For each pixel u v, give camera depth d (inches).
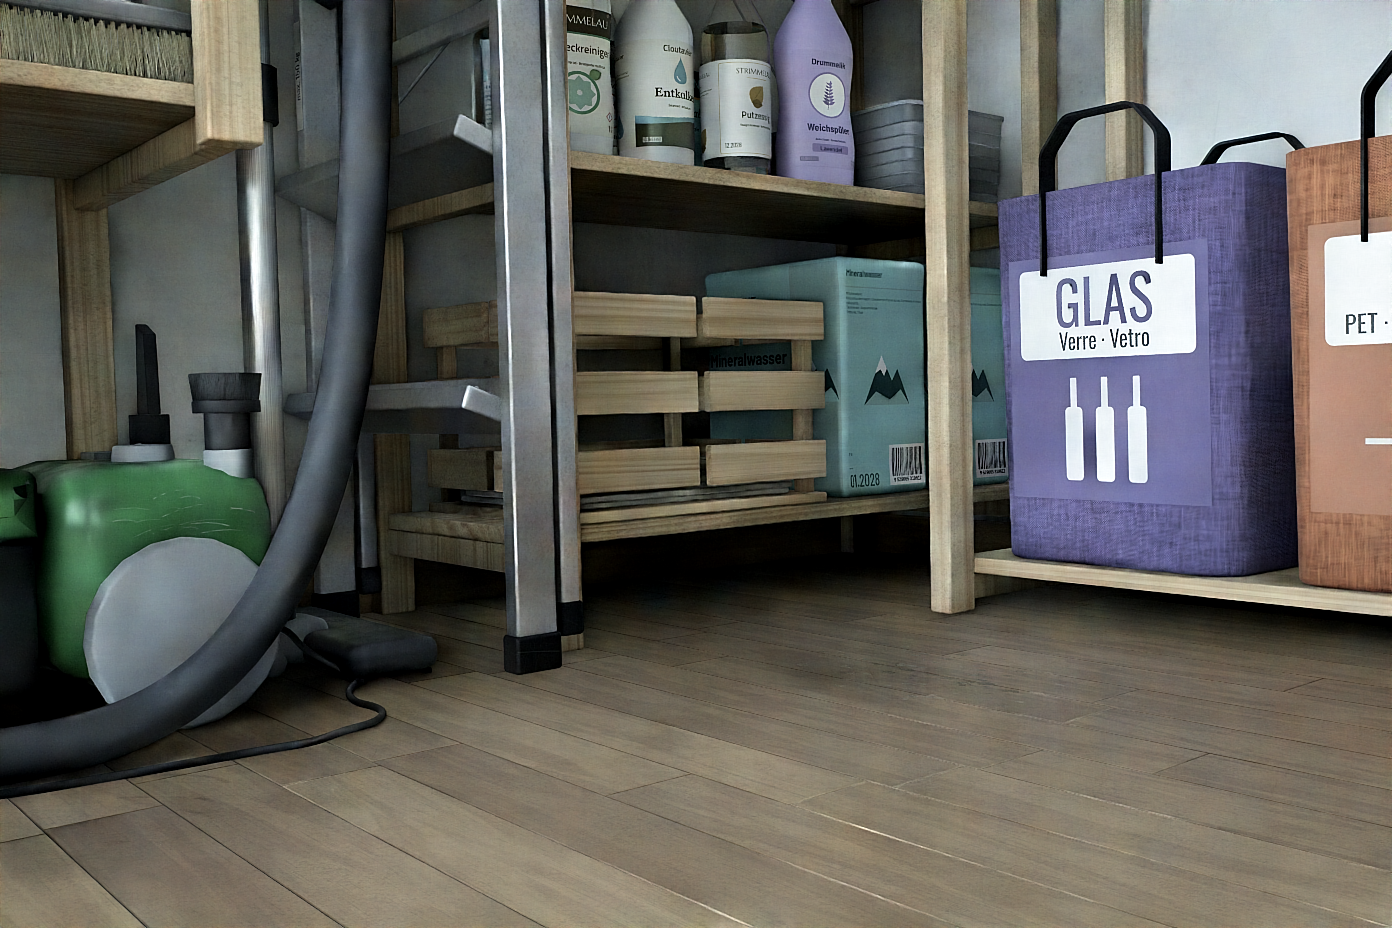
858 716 39.61
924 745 36.13
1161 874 26.06
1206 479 50.54
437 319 60.18
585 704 42.04
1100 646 49.69
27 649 38.25
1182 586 51.06
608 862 27.47
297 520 38.06
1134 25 65.94
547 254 47.83
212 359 57.67
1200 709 39.49
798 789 32.31
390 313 61.12
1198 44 64.85
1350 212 45.75
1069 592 63.42
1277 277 50.90
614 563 71.23
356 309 38.89
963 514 58.15
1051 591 63.87
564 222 47.86
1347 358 46.13
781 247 79.30
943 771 33.58
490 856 28.00
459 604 64.11
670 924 24.12
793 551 79.79
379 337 60.79
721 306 57.98
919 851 27.70
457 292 65.32
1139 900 24.75
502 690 44.40
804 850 27.92
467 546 55.56
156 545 39.01
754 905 24.94
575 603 48.39
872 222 70.32
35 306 53.10
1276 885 25.34
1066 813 29.98
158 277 56.14
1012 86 73.43
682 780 33.32
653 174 54.73
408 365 63.70
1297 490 48.19
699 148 66.92
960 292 57.71
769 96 60.29
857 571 72.96
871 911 24.52
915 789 32.09
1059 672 45.22
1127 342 52.89
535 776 33.98
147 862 28.13
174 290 56.58
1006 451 72.15
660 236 73.39
